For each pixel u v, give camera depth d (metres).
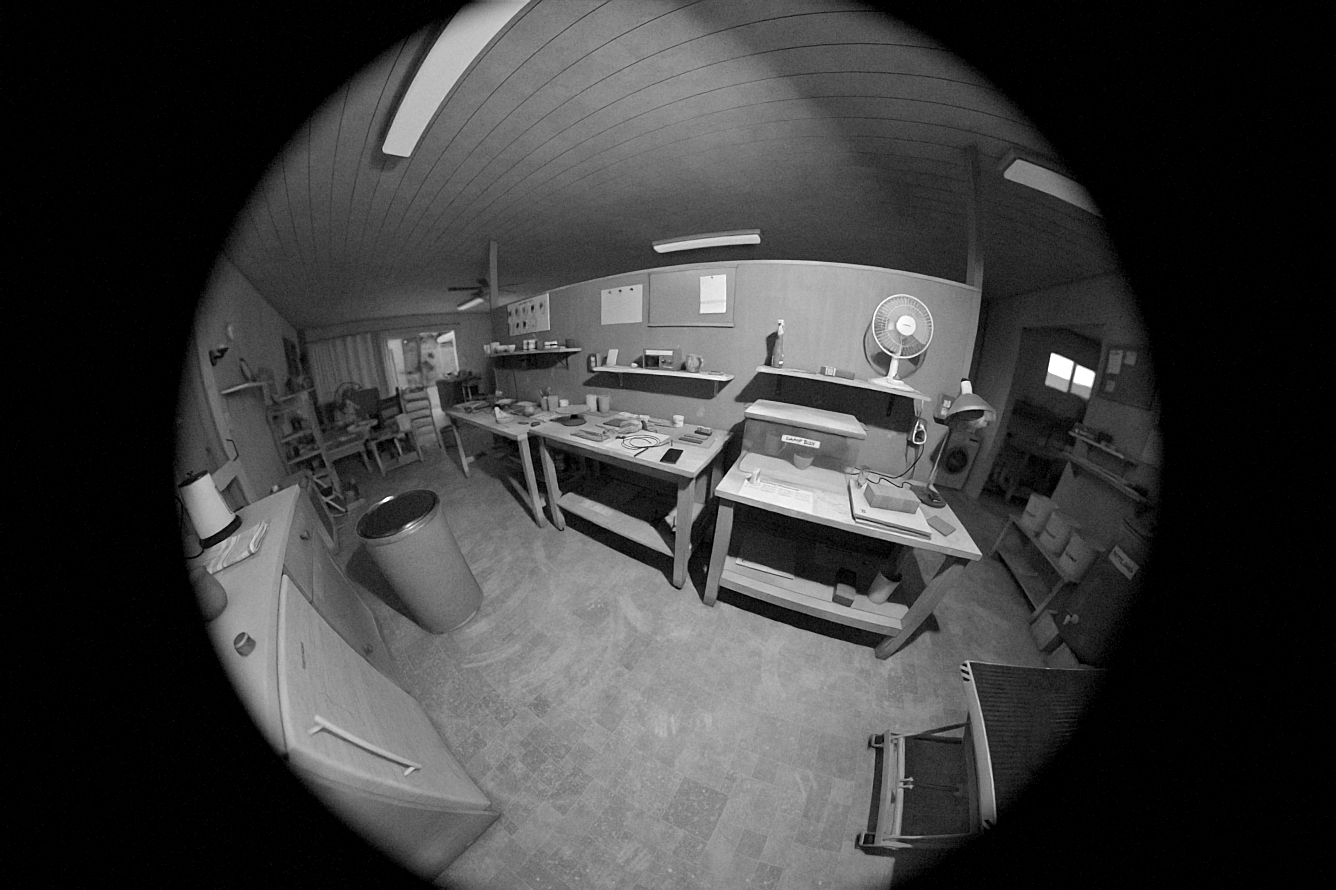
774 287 1.128
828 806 0.390
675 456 1.143
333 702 0.191
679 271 1.306
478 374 6.243
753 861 0.270
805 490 1.002
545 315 1.892
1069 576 0.541
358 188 0.594
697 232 2.188
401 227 1.195
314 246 0.804
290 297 1.221
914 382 0.953
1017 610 0.822
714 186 1.358
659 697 0.849
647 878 0.236
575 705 0.785
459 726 0.587
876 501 0.801
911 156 0.606
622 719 0.754
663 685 0.899
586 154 0.992
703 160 1.077
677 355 1.396
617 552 1.665
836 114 0.544
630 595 1.352
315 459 1.659
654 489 1.959
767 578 1.166
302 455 1.382
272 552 0.256
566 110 0.636
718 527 1.087
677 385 1.581
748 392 1.389
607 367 1.616
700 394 1.530
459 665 0.826
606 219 1.892
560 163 1.040
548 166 1.048
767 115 0.658
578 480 2.120
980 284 0.631
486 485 2.339
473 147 0.717
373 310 3.099
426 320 4.798
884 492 0.800
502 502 2.097
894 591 0.994
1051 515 0.801
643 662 0.996
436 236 1.548
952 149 0.432
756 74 0.441
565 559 1.569
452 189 1.008
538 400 2.298
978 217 0.509
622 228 2.106
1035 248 0.640
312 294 1.467
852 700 0.743
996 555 1.265
